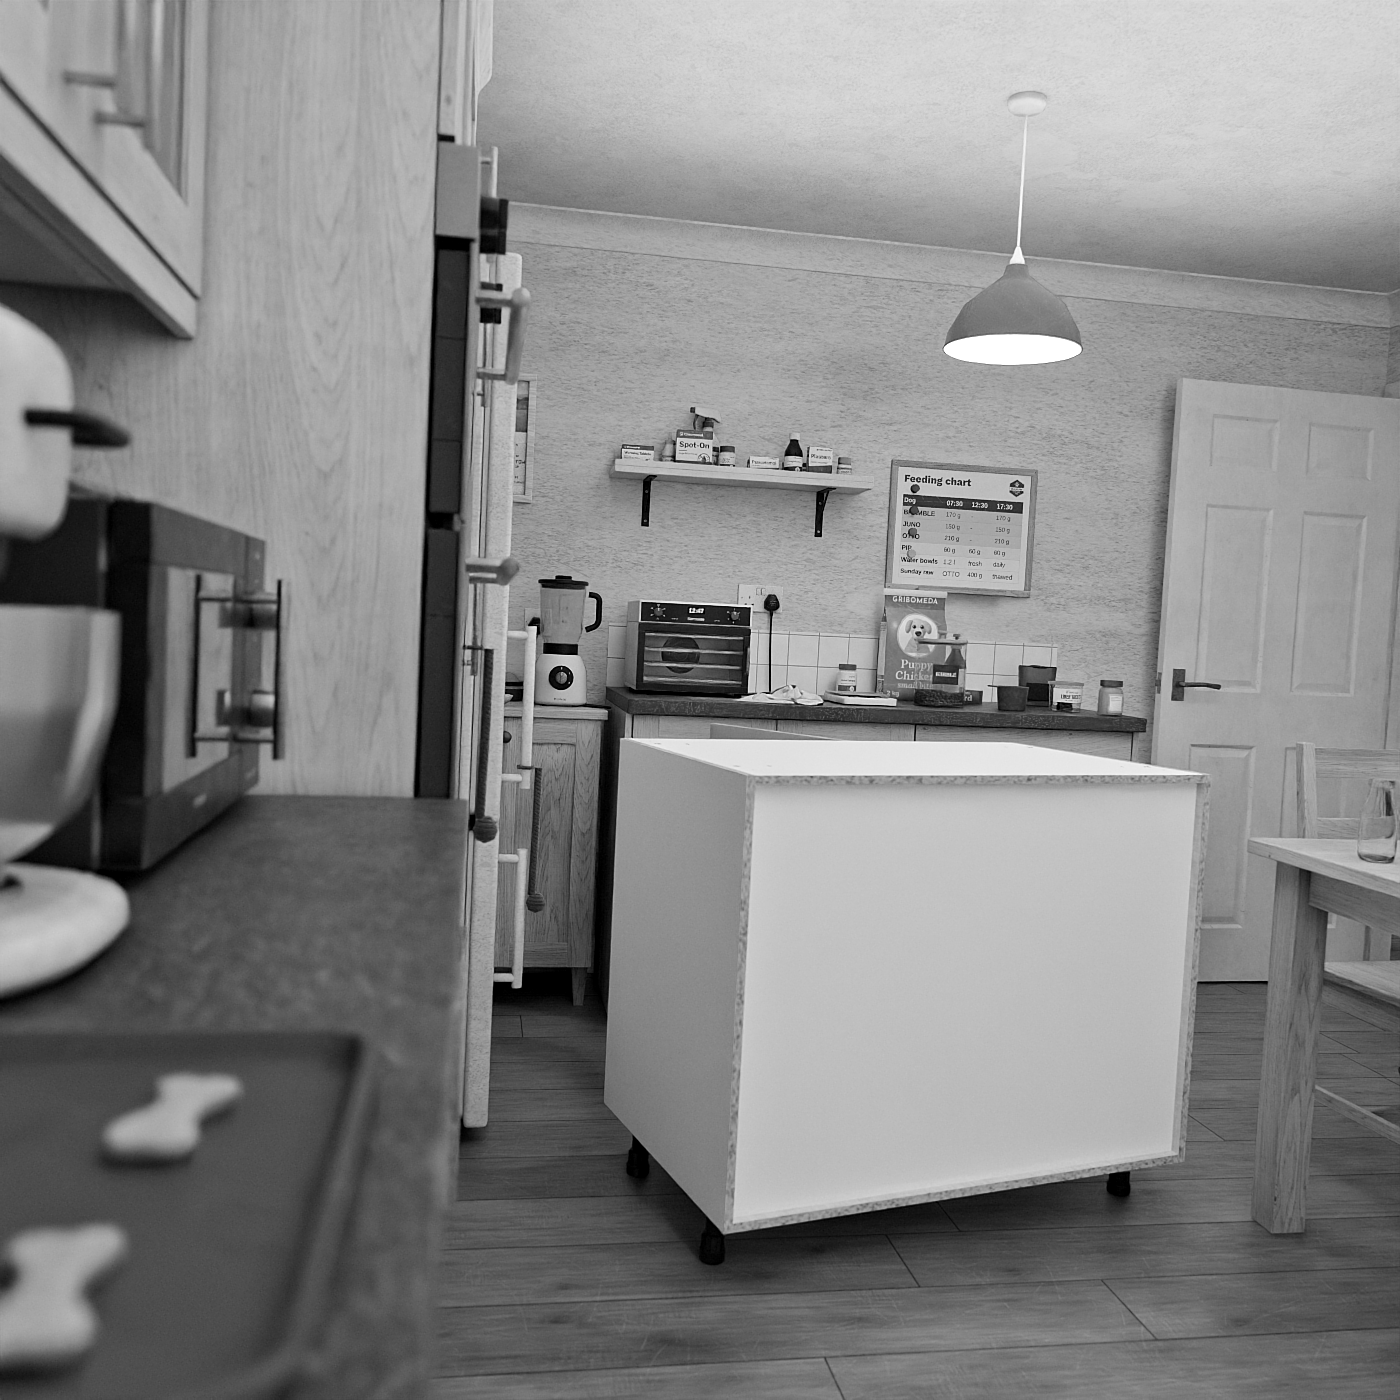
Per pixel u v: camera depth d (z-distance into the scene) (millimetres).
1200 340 4312
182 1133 459
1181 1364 2006
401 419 1369
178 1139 455
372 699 1382
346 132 1341
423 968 727
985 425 4201
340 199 1344
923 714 3577
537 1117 2872
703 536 4065
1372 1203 2635
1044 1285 2232
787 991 2162
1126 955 2450
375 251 1354
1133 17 2517
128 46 886
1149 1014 2484
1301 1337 2103
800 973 2169
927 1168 2301
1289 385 4378
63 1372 330
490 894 2664
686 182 3574
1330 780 4363
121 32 884
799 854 2152
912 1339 2040
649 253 3970
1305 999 2455
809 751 2552
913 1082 2276
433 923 833
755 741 2720
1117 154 3219
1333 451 4283
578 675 3743
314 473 1357
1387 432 4318
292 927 805
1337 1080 3391
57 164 890
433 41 1350
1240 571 4241
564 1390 1860
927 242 4009
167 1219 415
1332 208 3532
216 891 895
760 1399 1861
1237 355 4338
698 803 2259
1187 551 4194
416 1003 661
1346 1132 3022
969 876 2293
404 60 1347
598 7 2582
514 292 1431
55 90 866
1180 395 4163
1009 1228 2442
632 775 2567
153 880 921
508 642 3981
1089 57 2697
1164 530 4333
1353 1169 2806
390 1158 472
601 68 2866
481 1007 2676
